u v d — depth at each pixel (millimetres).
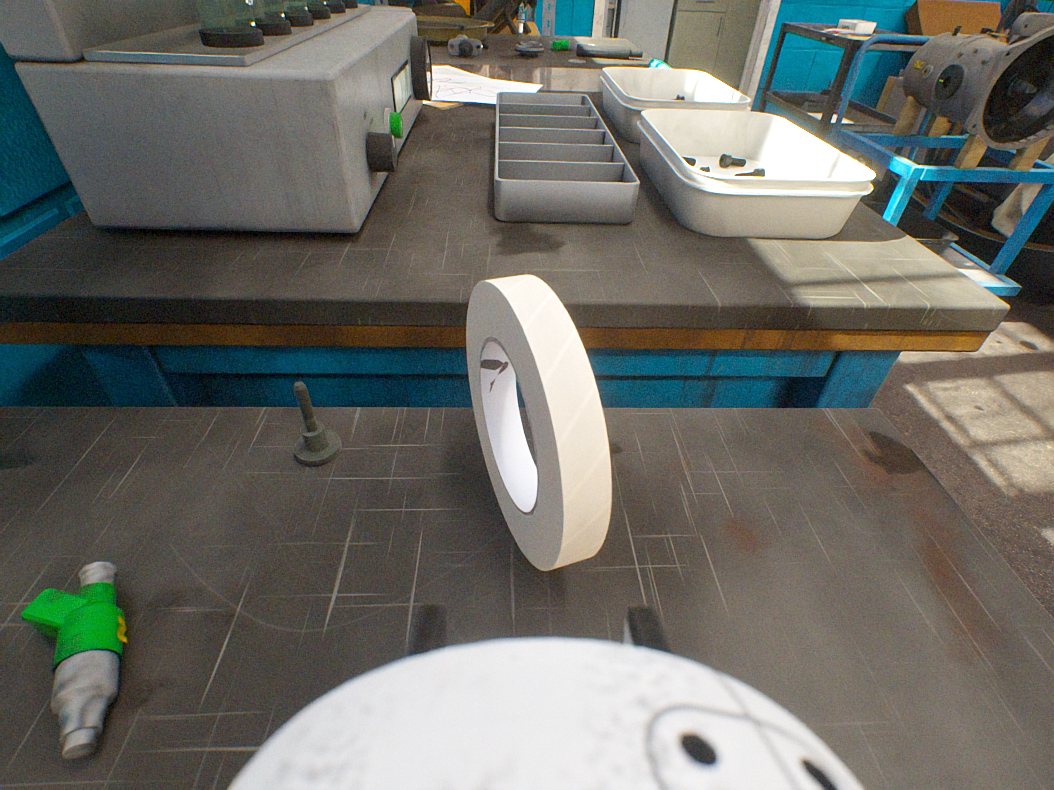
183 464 298
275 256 388
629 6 5097
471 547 264
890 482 308
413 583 248
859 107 2981
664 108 627
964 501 1431
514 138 573
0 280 347
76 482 286
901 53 3430
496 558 260
